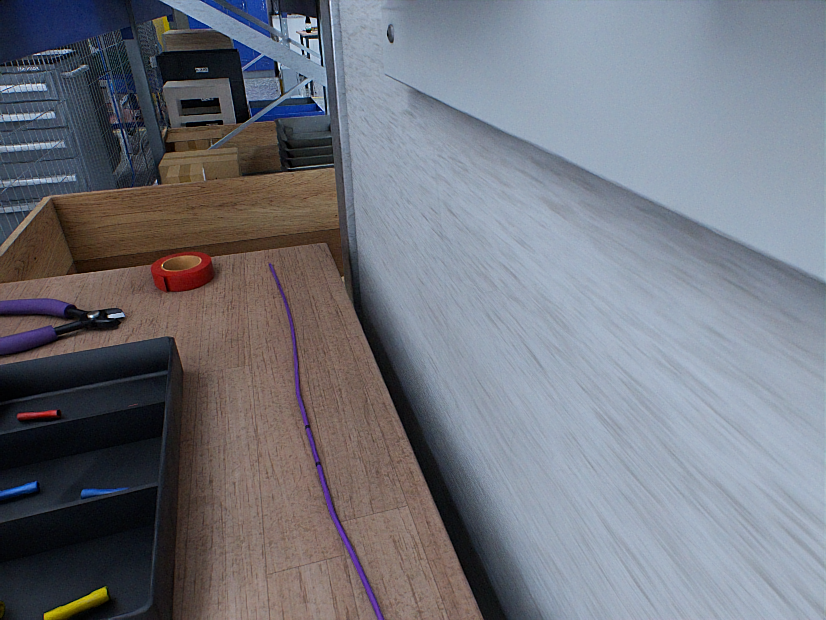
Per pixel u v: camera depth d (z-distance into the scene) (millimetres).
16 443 355
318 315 532
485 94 210
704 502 152
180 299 567
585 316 196
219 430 394
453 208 312
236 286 590
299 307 547
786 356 120
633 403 177
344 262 715
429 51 262
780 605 133
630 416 180
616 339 180
